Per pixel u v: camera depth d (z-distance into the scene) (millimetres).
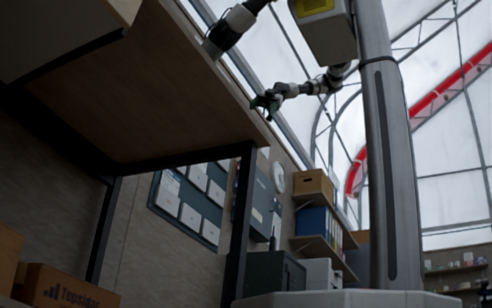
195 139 1437
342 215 5606
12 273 694
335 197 4025
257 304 712
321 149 6308
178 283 1997
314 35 1281
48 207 1368
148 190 1913
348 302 618
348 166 7445
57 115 1389
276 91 1667
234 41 1266
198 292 2139
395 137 926
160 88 1213
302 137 5536
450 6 6177
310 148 5768
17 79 1053
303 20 1252
